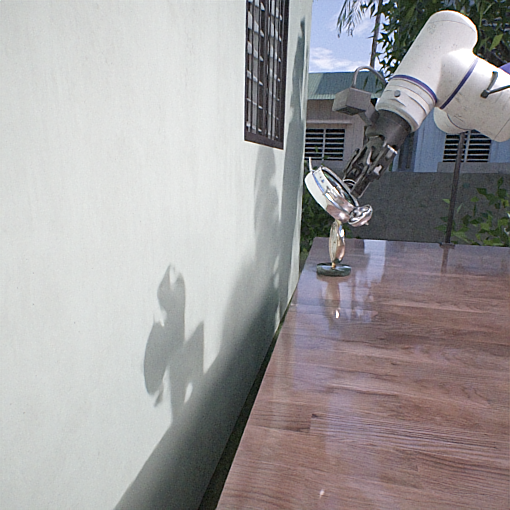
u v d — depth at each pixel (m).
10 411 0.549
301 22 2.910
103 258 0.723
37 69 0.554
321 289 1.280
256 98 2.012
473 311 1.126
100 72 0.685
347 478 0.515
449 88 0.787
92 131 0.672
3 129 0.507
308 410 0.650
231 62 1.378
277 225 2.527
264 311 2.294
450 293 1.279
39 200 0.569
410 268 1.580
